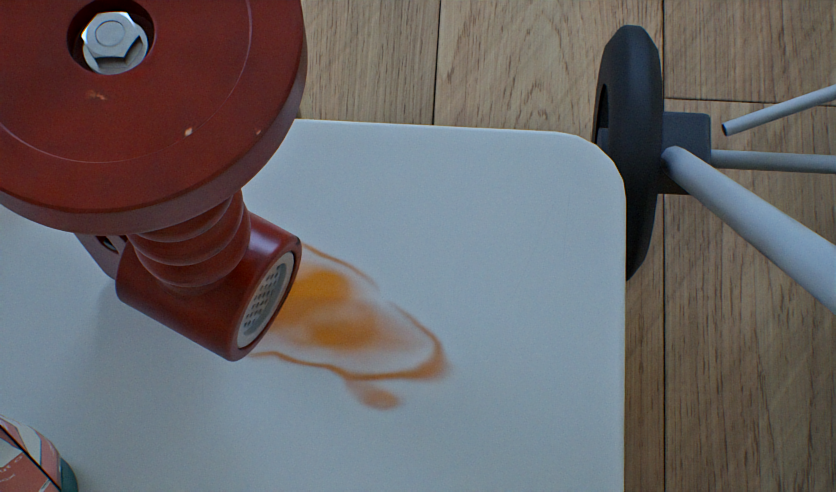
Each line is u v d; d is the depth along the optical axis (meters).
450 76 1.115
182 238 0.441
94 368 0.565
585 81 1.111
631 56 0.923
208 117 0.353
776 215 0.631
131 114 0.354
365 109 1.107
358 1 1.142
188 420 0.556
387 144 0.598
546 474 0.546
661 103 0.915
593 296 0.571
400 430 0.553
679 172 0.869
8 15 0.365
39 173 0.347
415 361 0.563
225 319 0.497
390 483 0.546
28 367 0.566
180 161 0.347
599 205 0.586
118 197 0.344
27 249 0.584
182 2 0.365
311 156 0.597
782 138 1.089
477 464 0.548
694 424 1.010
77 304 0.575
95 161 0.349
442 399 0.557
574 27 1.129
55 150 0.350
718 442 1.004
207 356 0.566
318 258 0.580
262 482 0.547
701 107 1.100
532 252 0.579
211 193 0.353
